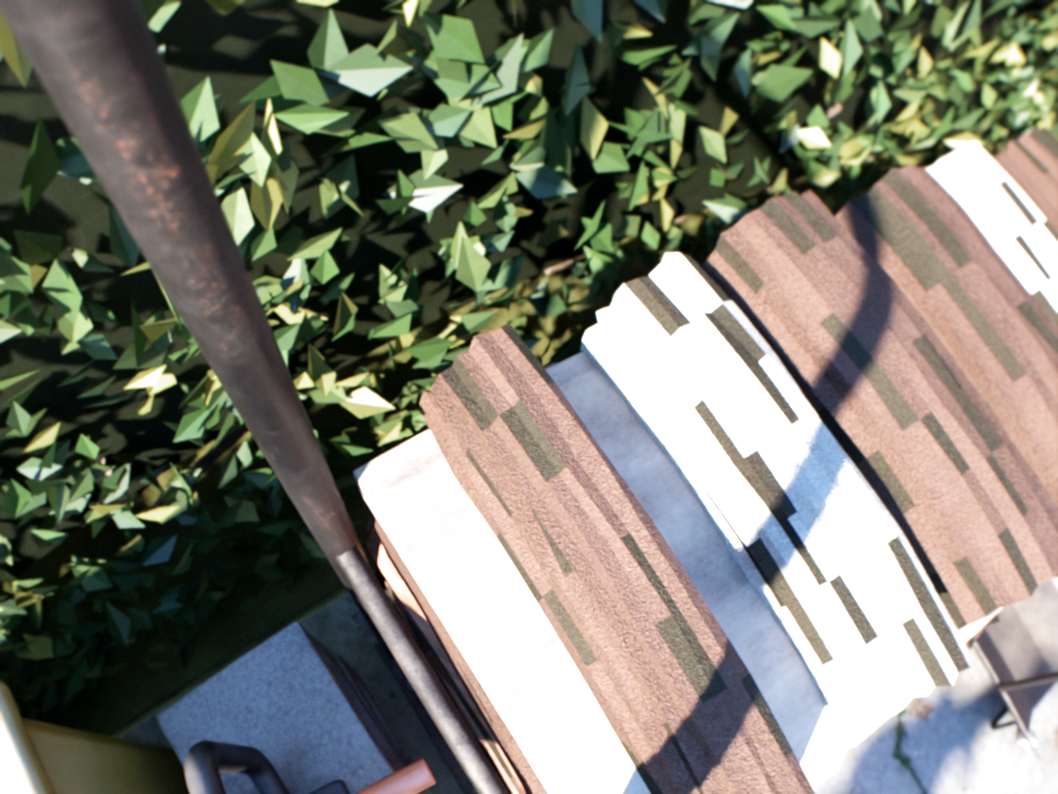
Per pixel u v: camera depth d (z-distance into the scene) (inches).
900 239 15.14
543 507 14.35
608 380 16.66
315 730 25.44
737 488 14.85
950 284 14.73
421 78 13.63
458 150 19.23
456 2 13.36
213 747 18.25
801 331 15.12
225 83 12.86
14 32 3.50
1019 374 14.28
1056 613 38.27
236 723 25.49
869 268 14.31
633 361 15.54
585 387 16.68
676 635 13.38
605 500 13.80
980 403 13.96
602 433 16.50
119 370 20.67
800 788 12.76
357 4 12.31
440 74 12.72
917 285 15.32
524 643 15.81
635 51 15.15
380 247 22.30
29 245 11.82
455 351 26.07
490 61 12.86
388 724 39.24
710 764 13.50
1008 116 31.65
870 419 14.82
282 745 25.37
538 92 14.05
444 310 28.50
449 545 16.13
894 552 13.36
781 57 20.01
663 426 15.76
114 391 21.46
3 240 12.03
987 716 40.08
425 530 16.18
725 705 13.12
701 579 15.99
